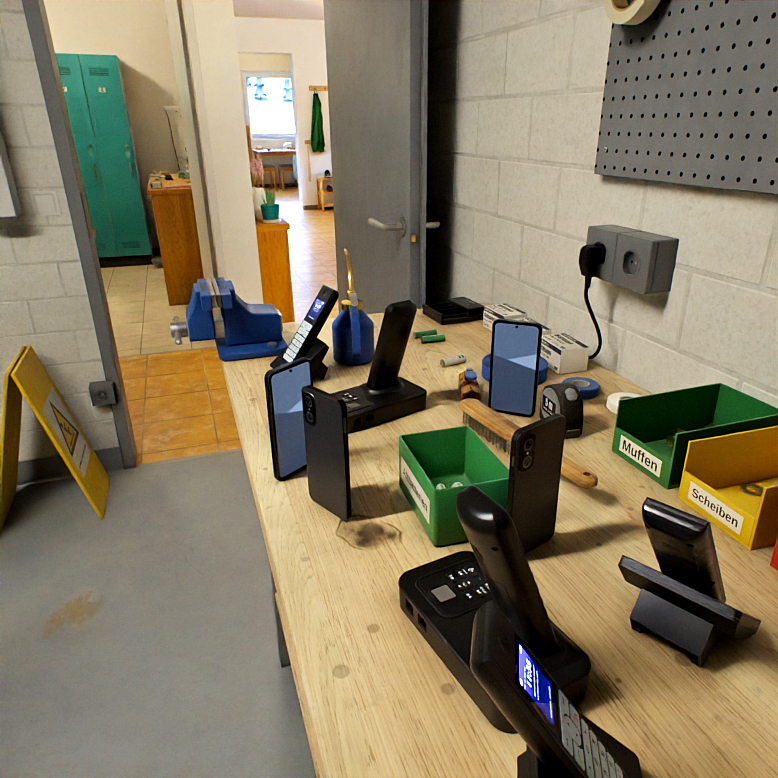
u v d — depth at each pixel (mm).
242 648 1730
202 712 1550
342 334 1143
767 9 763
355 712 486
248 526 2242
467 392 973
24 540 2191
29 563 2078
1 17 1981
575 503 742
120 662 1695
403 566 641
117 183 5929
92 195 5902
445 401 1012
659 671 520
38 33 2013
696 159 886
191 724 1520
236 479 2535
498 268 1520
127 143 5837
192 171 4186
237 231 3687
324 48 9196
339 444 675
